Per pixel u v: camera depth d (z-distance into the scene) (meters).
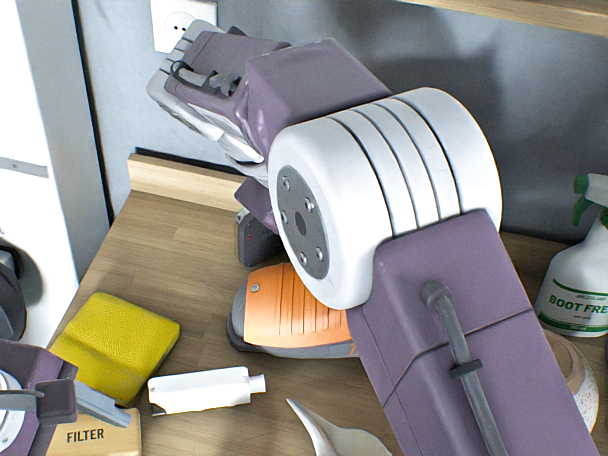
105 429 0.998
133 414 1.012
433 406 0.368
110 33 1.143
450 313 0.368
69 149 1.180
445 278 0.382
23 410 0.573
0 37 0.994
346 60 0.462
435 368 0.369
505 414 0.370
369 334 0.410
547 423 0.373
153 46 1.140
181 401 1.031
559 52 0.996
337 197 0.375
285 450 1.026
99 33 1.148
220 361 1.105
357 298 0.398
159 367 1.096
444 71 1.054
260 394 1.075
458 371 0.361
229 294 1.176
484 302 0.383
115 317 1.121
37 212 1.206
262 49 0.495
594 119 1.048
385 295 0.379
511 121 1.081
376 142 0.389
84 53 1.179
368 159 0.387
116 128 1.265
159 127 1.241
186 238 1.240
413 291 0.377
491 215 0.403
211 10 1.066
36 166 1.135
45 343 1.451
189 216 1.268
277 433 1.040
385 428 1.050
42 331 1.426
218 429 1.041
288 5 1.044
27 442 0.626
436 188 0.388
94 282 1.182
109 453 0.979
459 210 0.395
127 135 1.269
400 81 1.080
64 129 1.151
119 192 1.363
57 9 1.061
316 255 0.404
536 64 1.015
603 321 1.120
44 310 1.380
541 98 1.046
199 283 1.187
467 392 0.364
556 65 1.009
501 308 0.384
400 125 0.396
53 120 1.114
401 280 0.377
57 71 1.096
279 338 1.052
